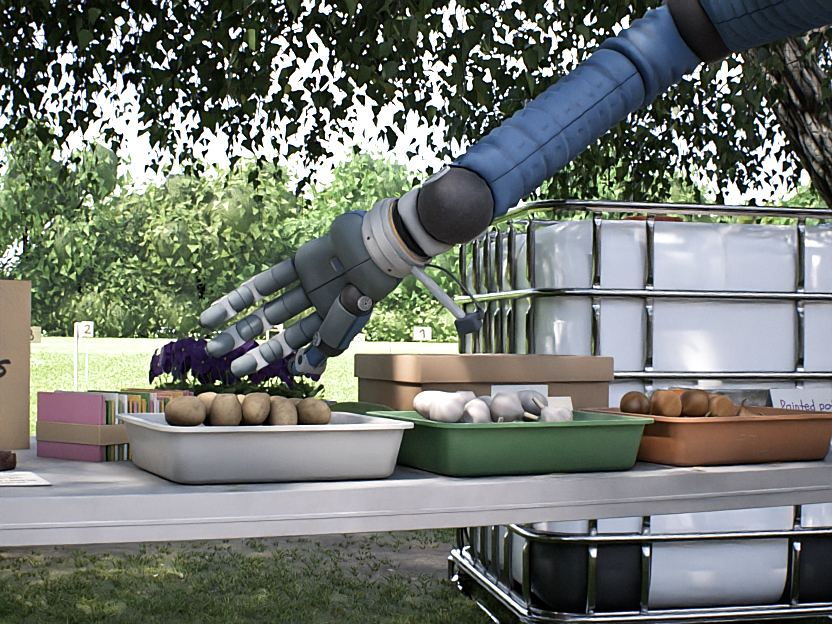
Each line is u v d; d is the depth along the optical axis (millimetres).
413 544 5469
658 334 3566
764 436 1542
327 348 1598
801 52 4539
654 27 1585
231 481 1288
